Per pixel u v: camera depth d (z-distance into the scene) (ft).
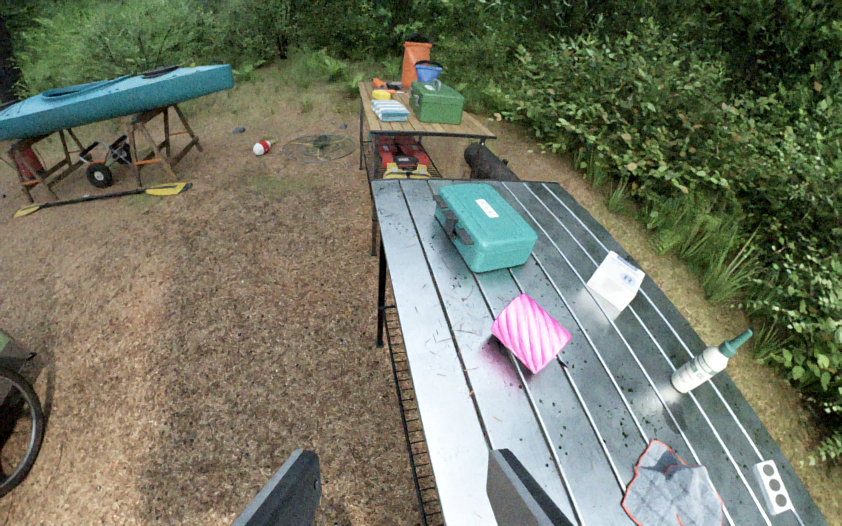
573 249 1.911
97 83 5.473
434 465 0.881
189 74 5.390
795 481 0.639
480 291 1.568
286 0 16.305
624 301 1.462
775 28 5.009
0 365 1.649
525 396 1.099
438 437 0.960
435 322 1.361
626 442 0.927
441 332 1.321
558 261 1.792
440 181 2.448
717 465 0.790
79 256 4.254
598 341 1.327
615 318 1.452
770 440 0.821
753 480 0.702
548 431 0.983
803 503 0.556
